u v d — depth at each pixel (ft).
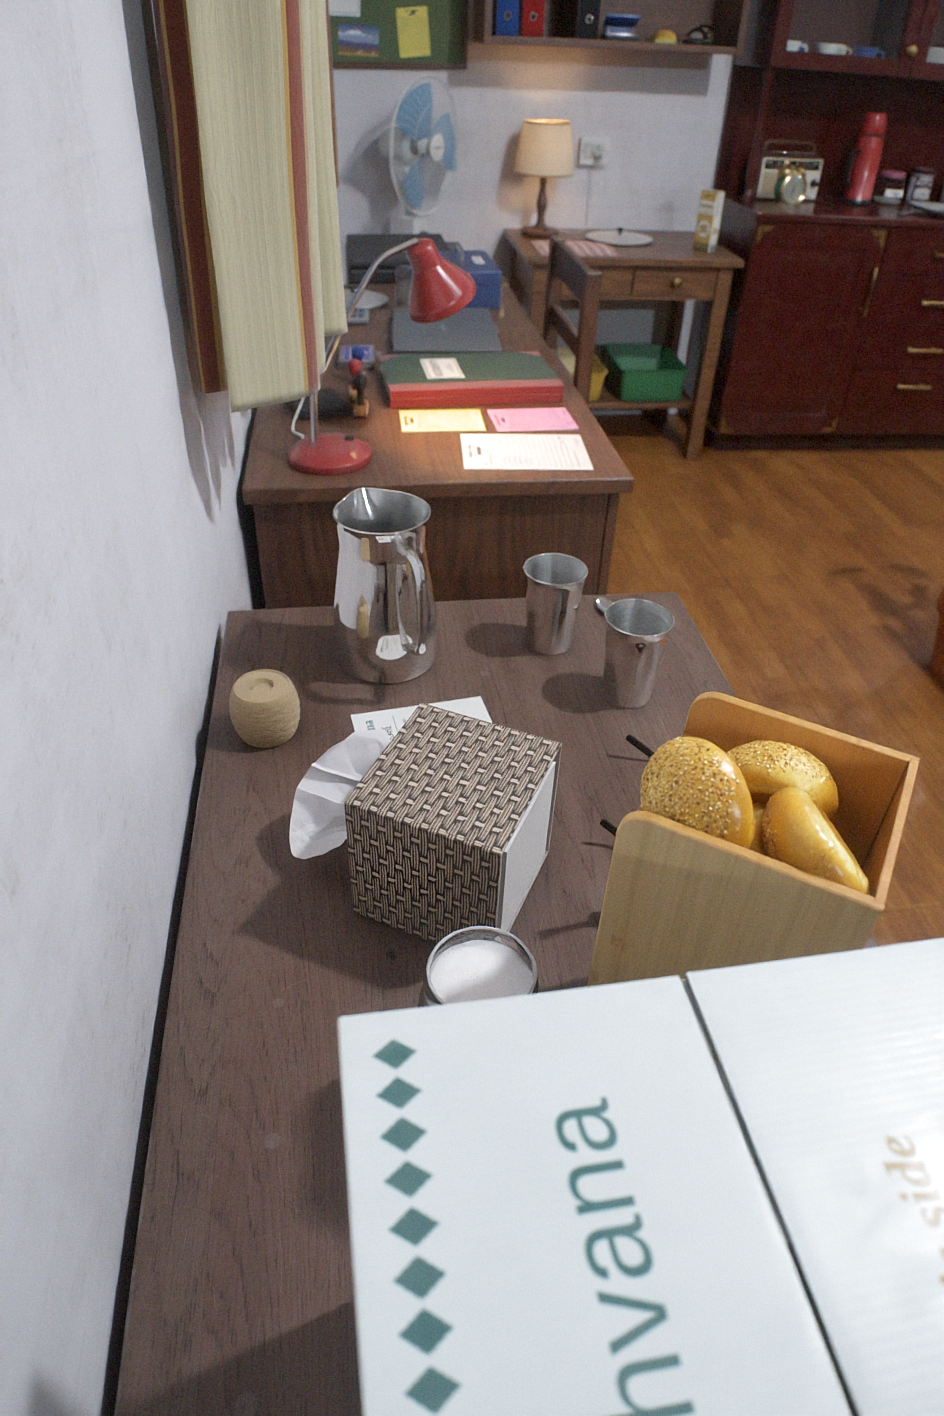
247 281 2.976
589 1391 0.835
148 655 2.528
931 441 11.671
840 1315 0.887
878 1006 1.182
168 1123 2.060
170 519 2.923
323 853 2.595
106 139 2.261
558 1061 1.115
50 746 1.692
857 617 8.343
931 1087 1.089
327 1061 2.199
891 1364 0.850
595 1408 0.824
